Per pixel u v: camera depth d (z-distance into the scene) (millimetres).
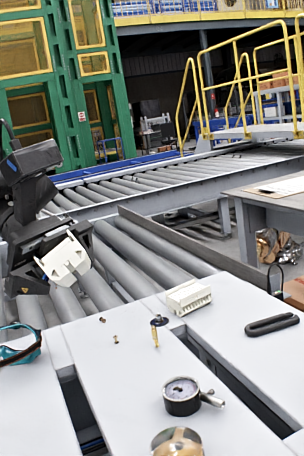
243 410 524
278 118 8807
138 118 16264
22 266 514
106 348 740
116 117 11480
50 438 528
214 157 4801
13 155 459
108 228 2348
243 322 748
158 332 766
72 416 1033
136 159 8345
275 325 695
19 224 553
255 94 9313
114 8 13438
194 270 1600
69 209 3246
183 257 1705
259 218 1556
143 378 633
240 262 1338
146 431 517
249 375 594
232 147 5148
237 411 524
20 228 537
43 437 531
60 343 784
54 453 499
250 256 1576
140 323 813
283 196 1334
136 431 520
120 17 14179
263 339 681
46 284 506
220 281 944
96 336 789
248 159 4165
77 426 1044
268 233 2634
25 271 509
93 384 637
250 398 747
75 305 1391
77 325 847
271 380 573
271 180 1642
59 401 606
